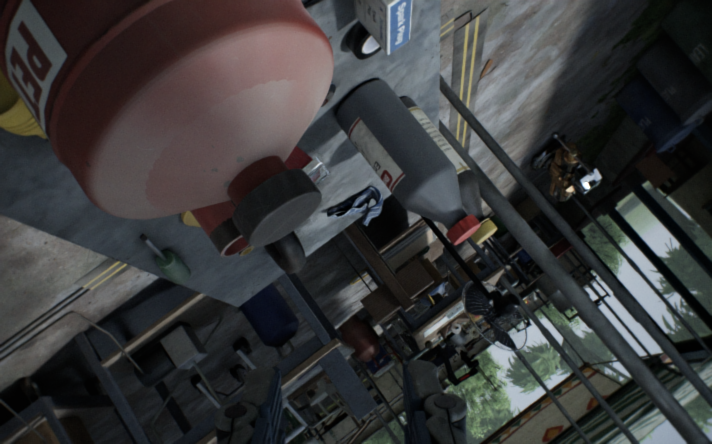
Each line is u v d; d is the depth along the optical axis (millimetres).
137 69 349
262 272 1352
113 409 3707
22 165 631
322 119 942
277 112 398
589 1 3760
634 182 9045
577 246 2878
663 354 9758
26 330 2771
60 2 365
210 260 1120
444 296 6275
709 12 4906
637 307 2791
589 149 8214
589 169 5922
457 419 243
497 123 4647
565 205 11465
